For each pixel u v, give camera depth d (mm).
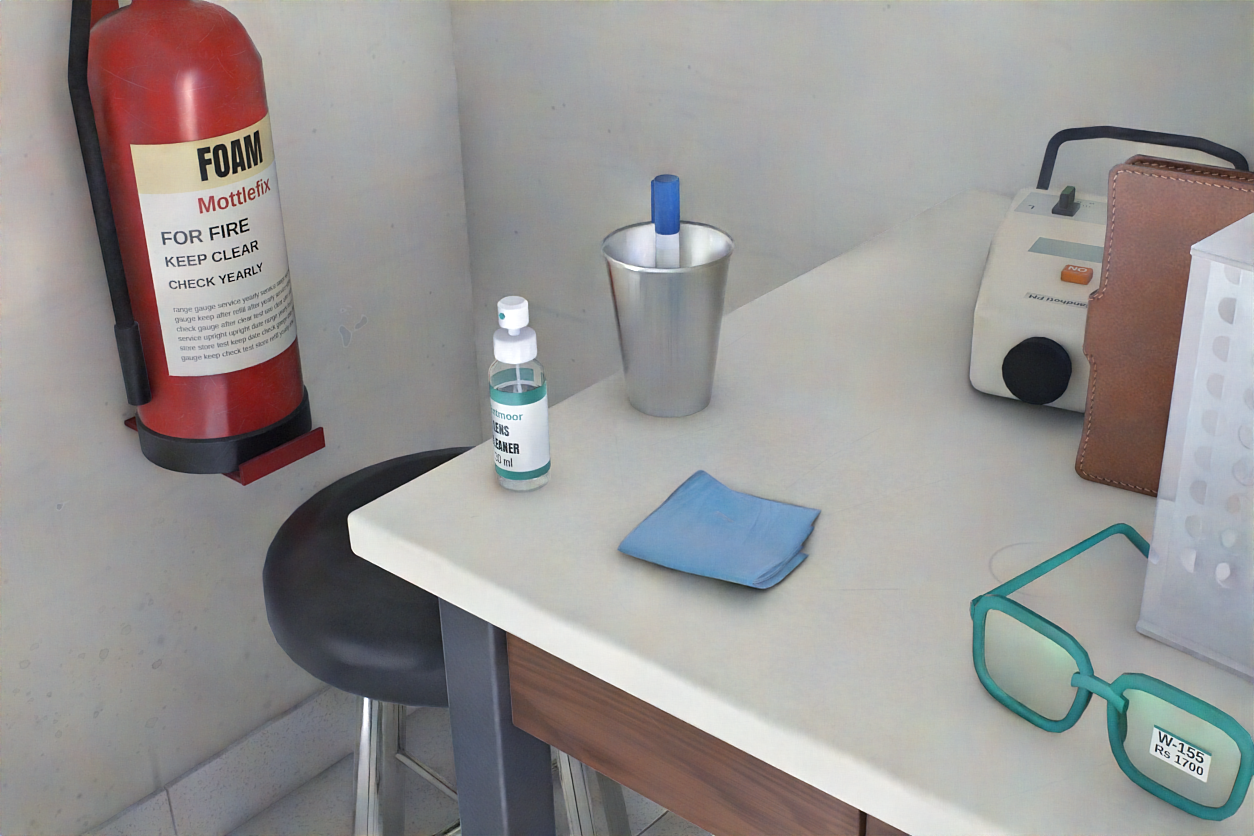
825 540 784
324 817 1738
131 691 1573
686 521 785
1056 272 925
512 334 800
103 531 1493
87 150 1246
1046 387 865
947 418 893
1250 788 616
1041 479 831
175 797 1644
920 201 1349
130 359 1323
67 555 1470
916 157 1336
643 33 1481
